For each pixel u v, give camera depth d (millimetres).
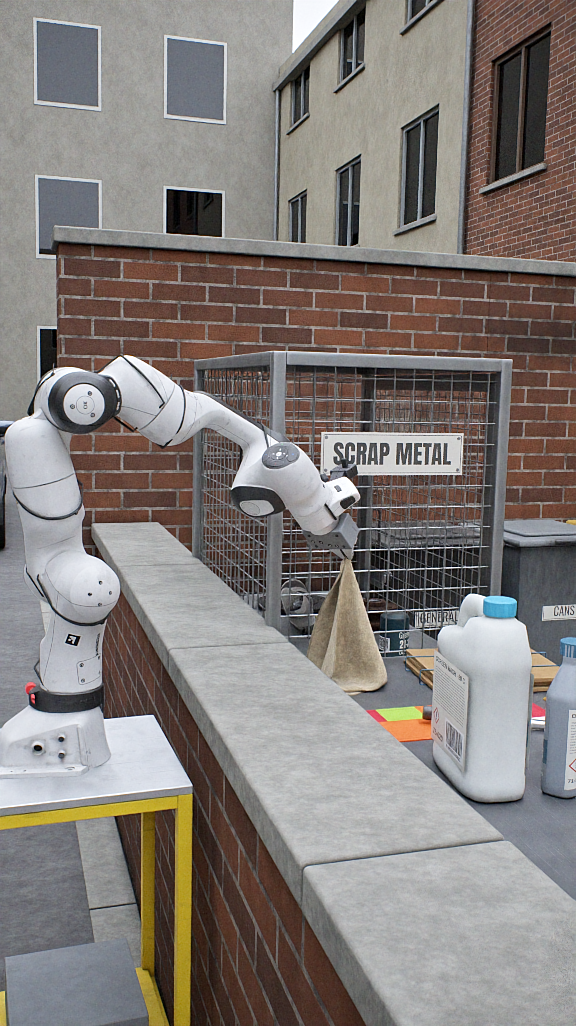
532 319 4242
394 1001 856
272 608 2198
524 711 1406
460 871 1092
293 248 3865
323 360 2156
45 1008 1756
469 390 2288
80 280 3658
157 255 3730
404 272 4038
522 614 3726
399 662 2145
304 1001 1181
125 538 3423
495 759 1402
